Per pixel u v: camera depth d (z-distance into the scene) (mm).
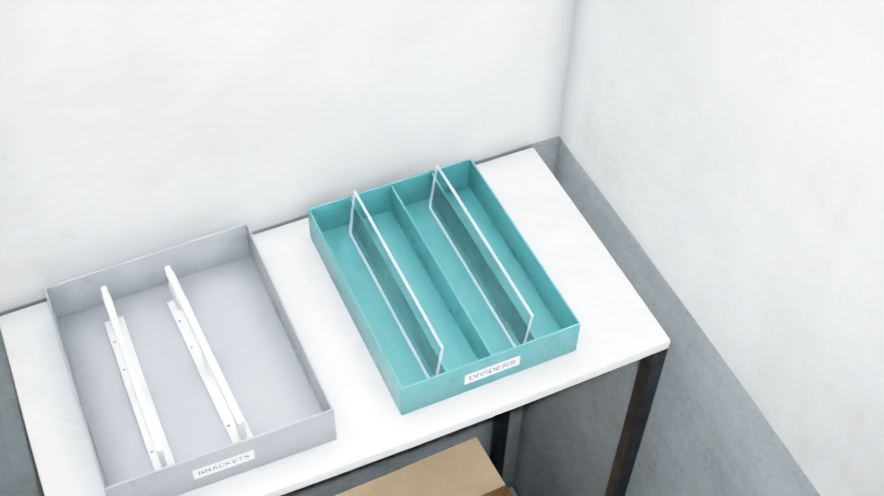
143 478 1369
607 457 2102
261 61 1504
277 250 1701
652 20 1491
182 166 1572
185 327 1593
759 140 1348
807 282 1342
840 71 1166
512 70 1722
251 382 1541
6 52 1318
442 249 1705
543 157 1898
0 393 1726
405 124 1705
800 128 1264
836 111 1193
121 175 1534
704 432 1708
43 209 1513
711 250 1533
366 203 1718
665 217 1625
